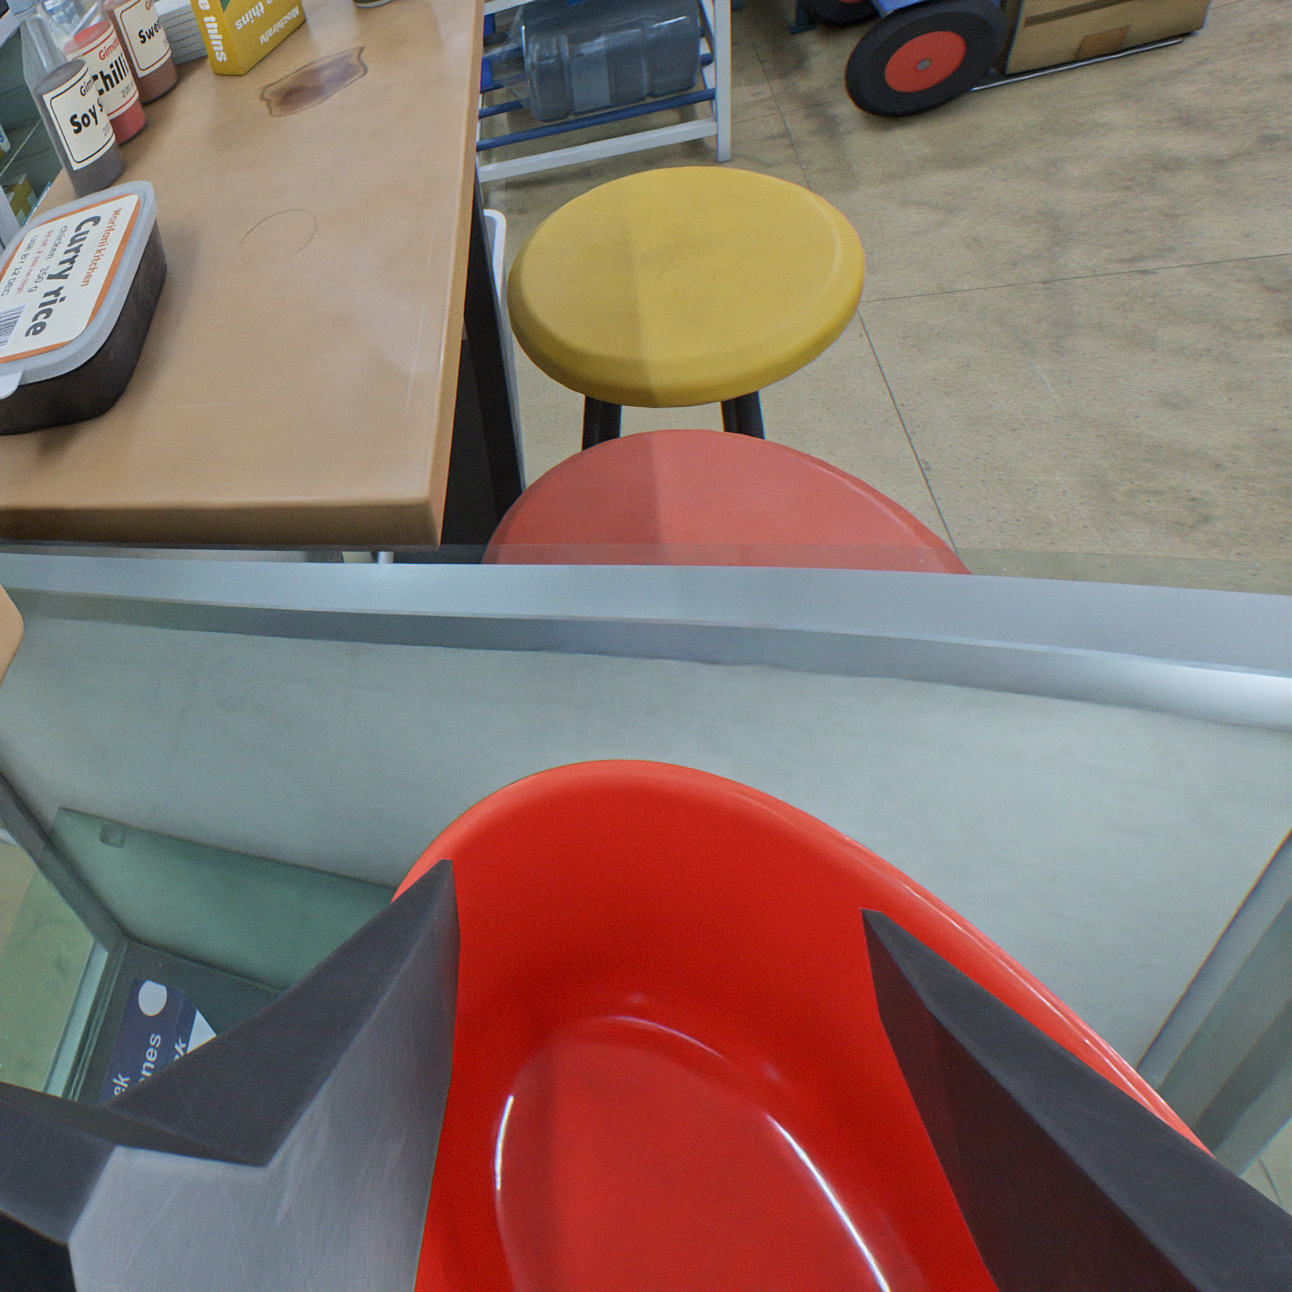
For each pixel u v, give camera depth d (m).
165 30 0.848
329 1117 0.067
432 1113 0.084
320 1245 0.064
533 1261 0.166
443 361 0.386
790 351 0.606
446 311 0.407
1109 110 1.288
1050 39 1.367
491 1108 0.184
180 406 0.464
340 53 0.685
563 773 0.166
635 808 0.162
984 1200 0.063
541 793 0.167
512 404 1.020
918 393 1.122
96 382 0.483
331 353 0.430
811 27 1.773
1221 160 1.157
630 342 0.682
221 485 0.405
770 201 0.703
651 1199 0.165
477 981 0.182
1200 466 0.930
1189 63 1.283
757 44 1.836
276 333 0.466
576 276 0.768
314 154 0.586
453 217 0.455
